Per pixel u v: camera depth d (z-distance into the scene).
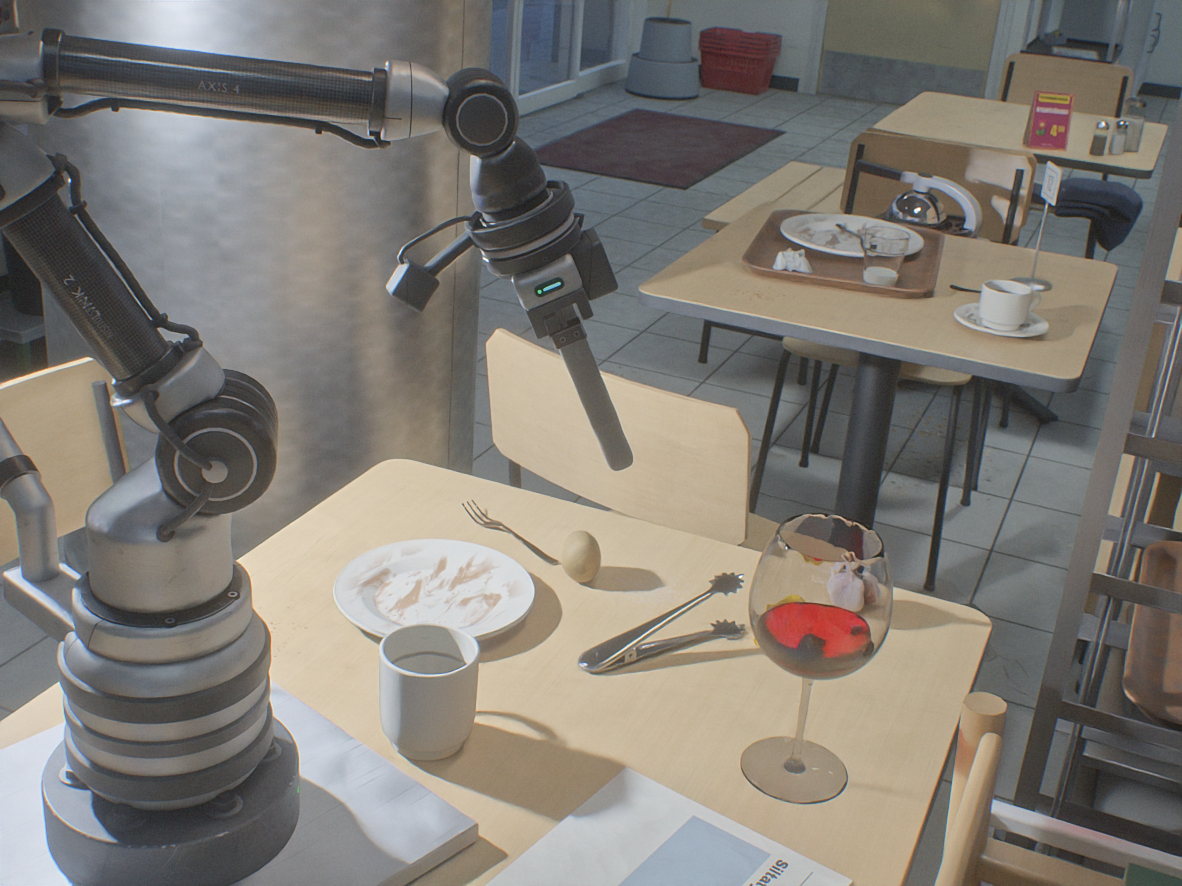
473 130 0.835
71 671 0.926
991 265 2.576
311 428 1.907
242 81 0.811
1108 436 1.255
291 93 0.818
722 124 7.361
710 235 5.405
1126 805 2.362
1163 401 1.285
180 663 0.915
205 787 0.944
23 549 0.982
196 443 0.871
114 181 1.776
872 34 8.166
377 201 1.828
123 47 0.800
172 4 1.666
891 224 2.684
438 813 1.049
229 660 0.933
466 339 2.080
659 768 1.147
